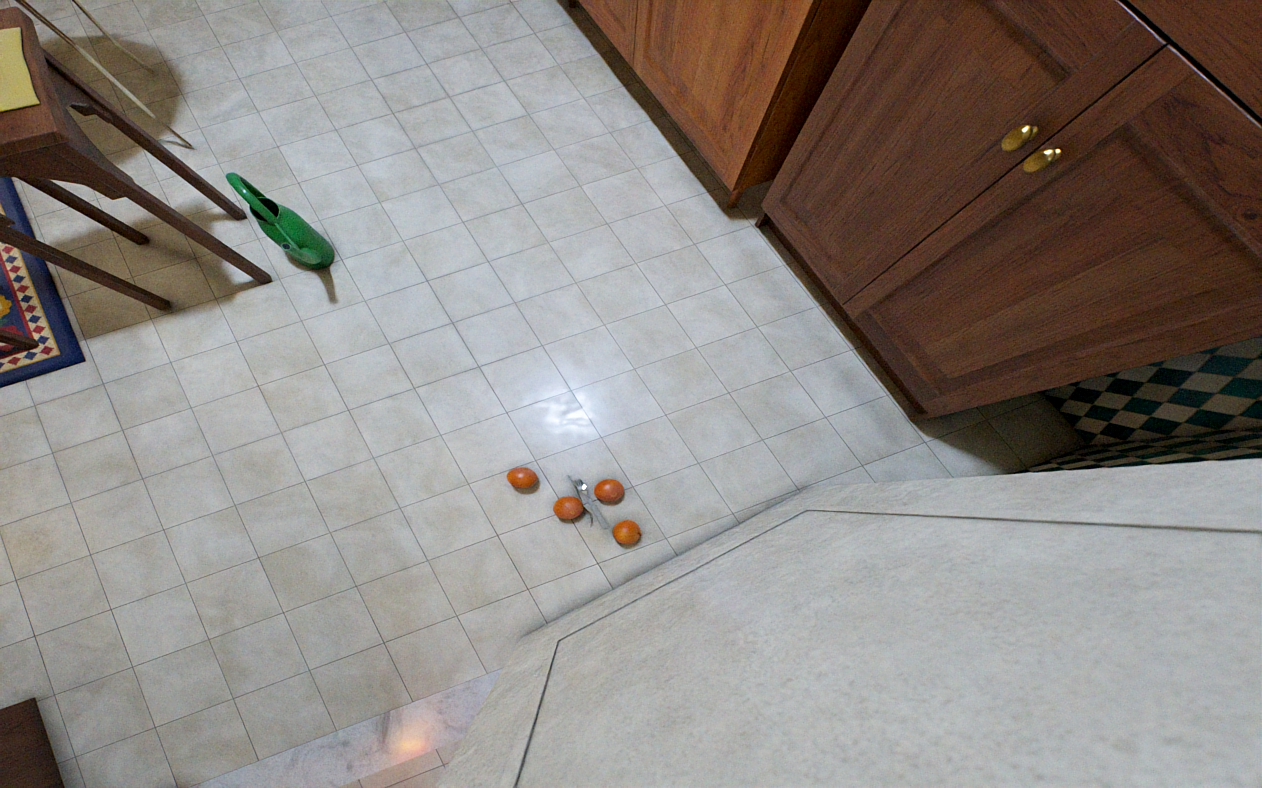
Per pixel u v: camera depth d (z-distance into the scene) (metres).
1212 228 0.457
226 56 1.231
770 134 0.869
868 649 0.313
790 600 0.454
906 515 0.526
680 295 1.075
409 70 1.218
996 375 0.754
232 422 1.014
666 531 0.959
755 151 0.904
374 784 0.862
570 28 1.246
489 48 1.233
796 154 0.860
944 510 0.477
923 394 0.910
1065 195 0.542
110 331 1.062
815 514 0.727
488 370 1.037
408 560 0.949
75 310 1.074
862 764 0.224
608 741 0.362
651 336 1.053
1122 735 0.179
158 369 1.041
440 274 1.089
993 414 1.010
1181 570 0.246
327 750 0.875
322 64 1.224
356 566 0.947
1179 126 0.436
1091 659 0.219
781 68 0.729
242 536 0.961
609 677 0.488
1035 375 0.690
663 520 0.964
